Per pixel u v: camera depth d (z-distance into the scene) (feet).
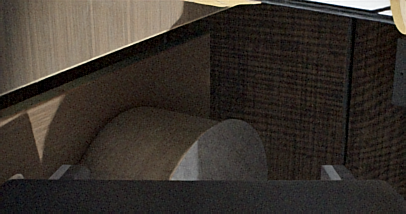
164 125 1.897
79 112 1.869
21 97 3.337
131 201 0.523
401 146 2.329
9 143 1.683
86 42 1.539
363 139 2.401
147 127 1.898
